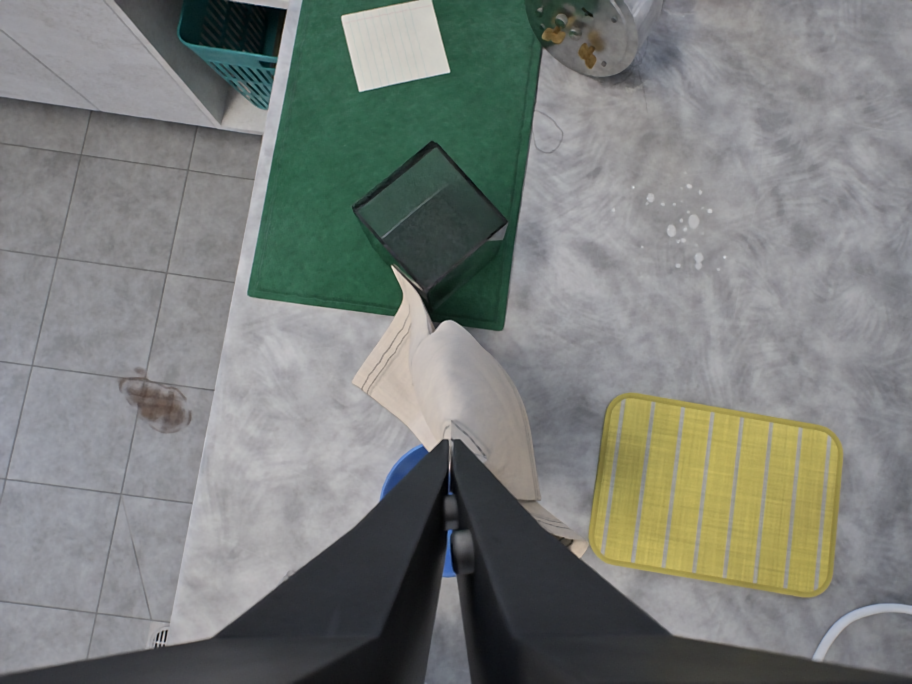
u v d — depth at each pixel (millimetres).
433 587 79
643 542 378
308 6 415
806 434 391
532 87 414
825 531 383
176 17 978
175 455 1241
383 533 65
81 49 962
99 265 1284
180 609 364
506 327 394
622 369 394
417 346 284
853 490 391
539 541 63
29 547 1206
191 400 1257
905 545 387
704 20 429
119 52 955
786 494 385
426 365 195
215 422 379
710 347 398
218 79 1156
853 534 387
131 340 1267
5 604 1191
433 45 414
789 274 407
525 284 398
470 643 74
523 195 406
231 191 1318
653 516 380
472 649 72
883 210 416
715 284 404
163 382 1259
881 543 387
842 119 424
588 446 387
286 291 389
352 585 54
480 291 394
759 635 376
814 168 418
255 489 374
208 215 1309
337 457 379
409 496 75
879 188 418
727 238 409
